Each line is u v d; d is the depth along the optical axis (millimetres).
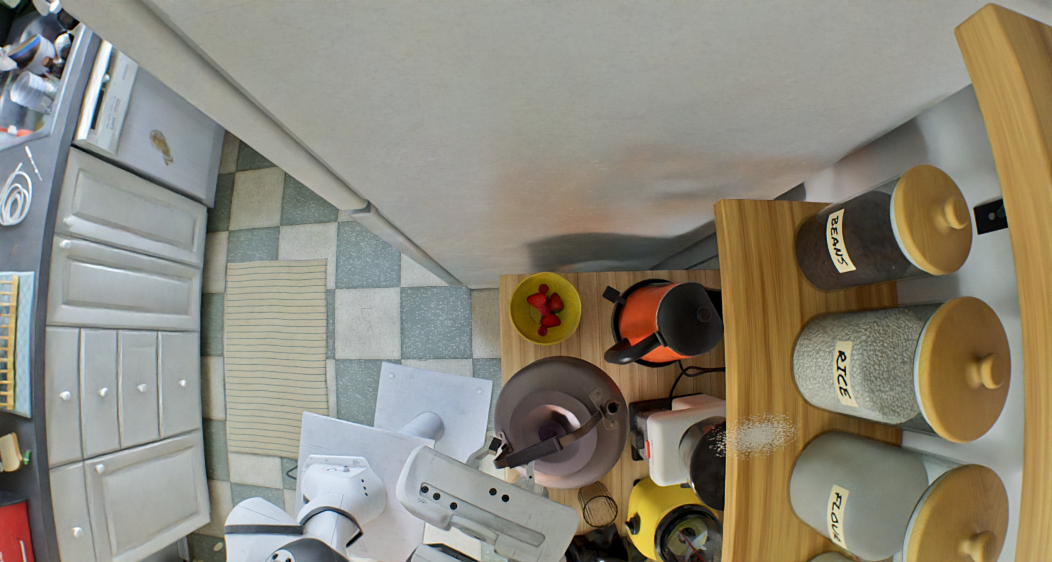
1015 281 261
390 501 919
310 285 1772
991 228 280
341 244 1803
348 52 259
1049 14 158
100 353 1098
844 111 331
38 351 849
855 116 337
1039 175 108
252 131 349
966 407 219
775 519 382
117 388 1166
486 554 1653
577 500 822
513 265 1200
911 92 282
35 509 778
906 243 259
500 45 267
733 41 254
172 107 1405
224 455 1684
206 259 1791
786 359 402
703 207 663
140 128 1246
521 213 687
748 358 402
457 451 1694
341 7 215
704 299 649
